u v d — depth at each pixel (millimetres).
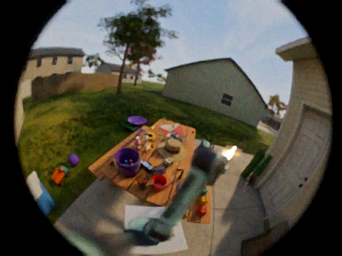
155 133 1325
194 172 184
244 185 1330
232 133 4283
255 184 1233
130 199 870
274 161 985
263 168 1112
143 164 682
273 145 1161
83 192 586
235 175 1635
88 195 600
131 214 315
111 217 511
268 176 991
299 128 544
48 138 738
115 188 930
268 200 655
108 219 463
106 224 384
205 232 539
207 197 782
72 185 542
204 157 185
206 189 824
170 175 716
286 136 841
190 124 4019
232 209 847
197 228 613
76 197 442
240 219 615
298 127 561
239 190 1221
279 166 848
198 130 3611
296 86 560
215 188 1306
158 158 876
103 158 918
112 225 413
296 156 489
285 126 914
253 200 908
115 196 817
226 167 1765
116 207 675
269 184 893
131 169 542
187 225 663
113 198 775
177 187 613
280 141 983
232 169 1829
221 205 958
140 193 491
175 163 866
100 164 819
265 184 1000
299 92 499
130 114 3465
